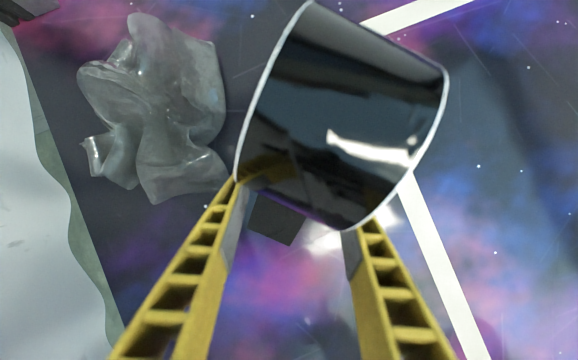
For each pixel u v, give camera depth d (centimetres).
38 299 23.6
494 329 29.3
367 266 5.9
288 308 29.4
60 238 28.7
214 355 29.1
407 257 29.7
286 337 29.2
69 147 30.1
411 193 30.0
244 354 29.1
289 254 29.6
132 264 29.5
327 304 29.4
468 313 29.3
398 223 29.8
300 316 29.3
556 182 30.1
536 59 30.8
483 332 29.3
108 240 29.7
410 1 31.1
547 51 30.8
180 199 29.9
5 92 27.8
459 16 31.0
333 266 29.6
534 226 29.9
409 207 29.9
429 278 29.5
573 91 30.6
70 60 30.6
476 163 30.2
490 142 30.3
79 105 30.4
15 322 21.0
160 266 29.5
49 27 30.8
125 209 29.8
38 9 30.1
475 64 30.7
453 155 30.2
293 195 6.0
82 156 30.1
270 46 30.8
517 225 29.9
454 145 30.3
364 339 5.7
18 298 22.3
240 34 30.8
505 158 30.2
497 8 31.0
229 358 29.1
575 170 30.2
